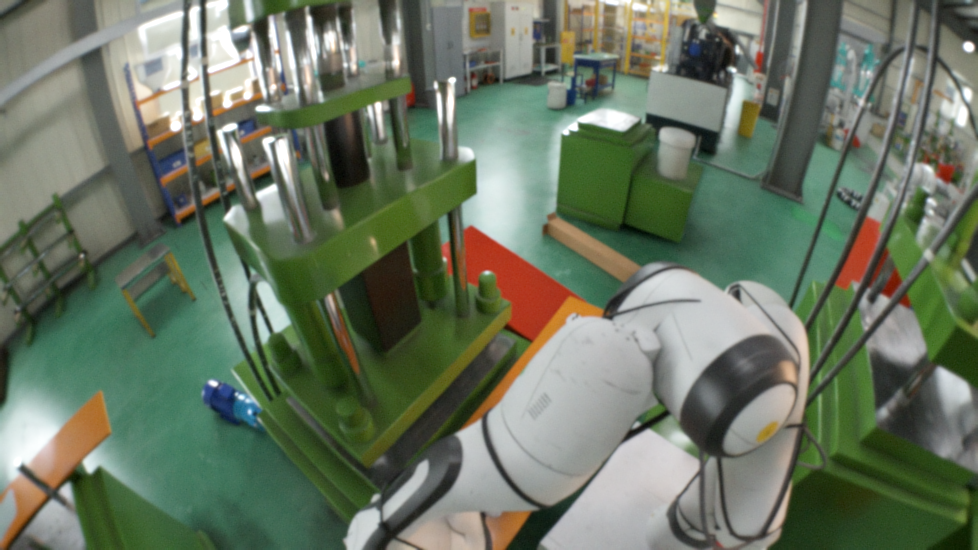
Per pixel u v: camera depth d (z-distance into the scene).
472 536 0.405
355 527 0.371
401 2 5.408
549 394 0.278
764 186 3.849
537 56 9.492
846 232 3.145
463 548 0.388
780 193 3.734
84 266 2.467
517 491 0.288
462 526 0.409
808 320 0.812
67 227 2.345
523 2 7.360
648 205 2.798
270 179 4.200
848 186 4.284
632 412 0.272
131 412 1.601
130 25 2.009
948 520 0.371
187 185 3.813
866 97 0.671
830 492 0.666
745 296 1.145
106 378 1.764
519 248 2.861
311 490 1.439
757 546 0.335
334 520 1.341
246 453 1.542
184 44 0.545
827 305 1.079
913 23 0.321
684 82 4.264
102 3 1.799
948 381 0.615
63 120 2.020
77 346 1.953
